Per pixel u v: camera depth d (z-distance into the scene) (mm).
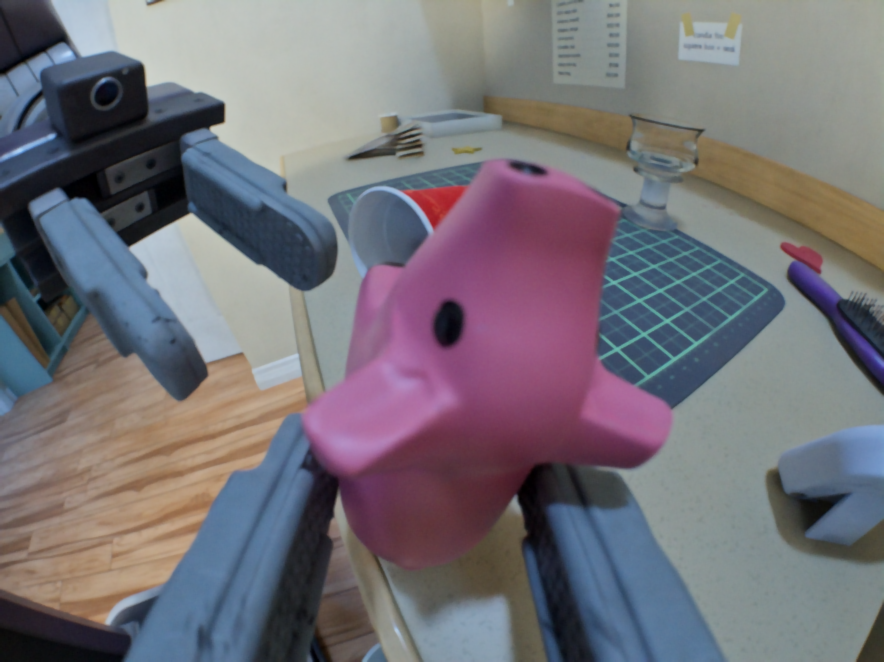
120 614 378
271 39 622
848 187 257
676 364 173
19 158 54
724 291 221
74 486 807
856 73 187
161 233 942
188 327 1176
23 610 183
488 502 63
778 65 274
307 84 730
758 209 366
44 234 61
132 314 57
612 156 549
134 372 1292
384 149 613
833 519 79
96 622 300
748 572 88
